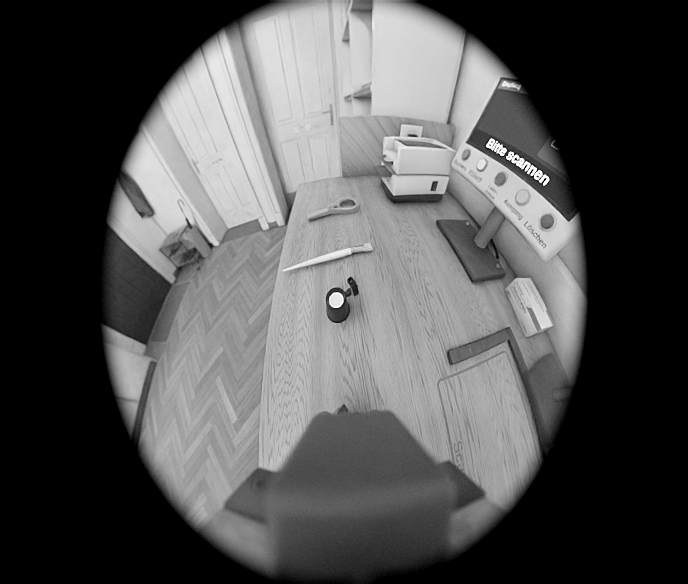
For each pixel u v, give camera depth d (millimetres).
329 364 184
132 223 955
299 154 1589
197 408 839
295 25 625
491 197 171
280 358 191
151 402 796
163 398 837
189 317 1301
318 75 990
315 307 228
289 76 950
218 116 851
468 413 134
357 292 192
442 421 136
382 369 176
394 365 177
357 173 467
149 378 890
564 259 136
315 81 1028
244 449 731
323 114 1289
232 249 1822
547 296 153
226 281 1517
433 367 169
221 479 605
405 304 218
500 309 194
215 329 1208
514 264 224
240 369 1018
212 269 1666
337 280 250
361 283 243
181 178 1150
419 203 365
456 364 166
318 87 1076
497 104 124
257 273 1524
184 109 812
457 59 214
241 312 1287
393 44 218
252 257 1672
